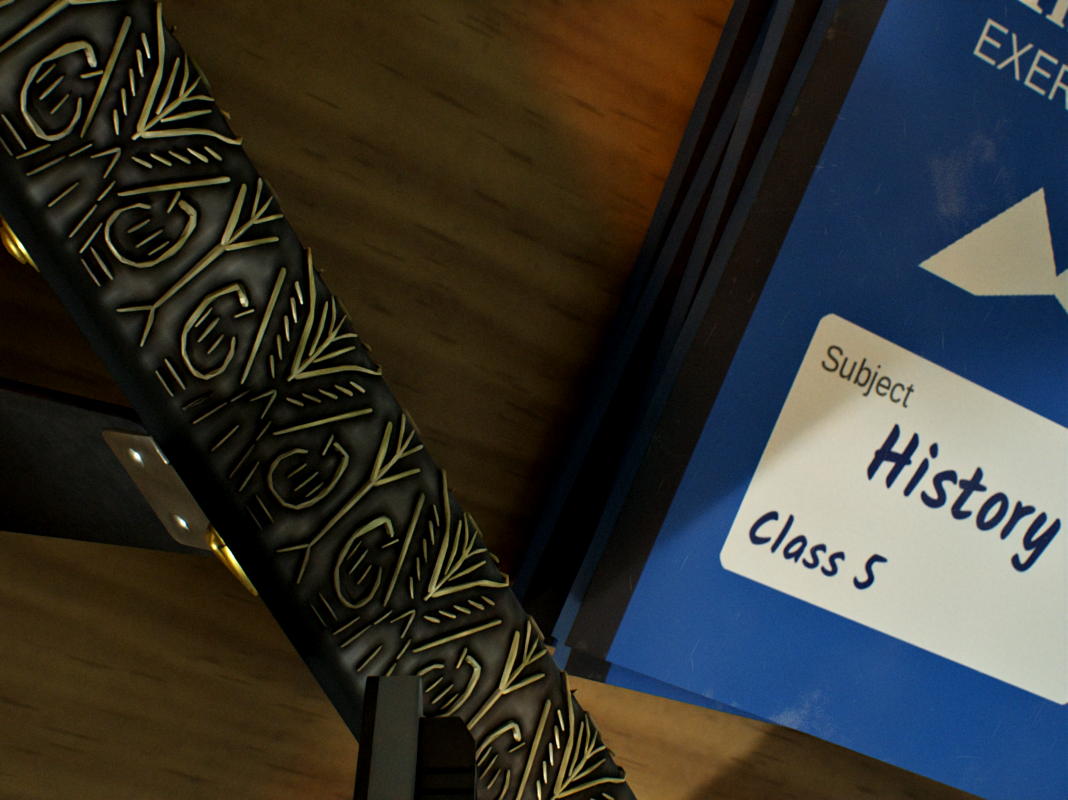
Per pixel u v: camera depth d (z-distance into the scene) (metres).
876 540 0.521
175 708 0.473
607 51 0.492
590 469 0.495
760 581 0.507
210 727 0.478
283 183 0.461
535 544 0.498
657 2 0.496
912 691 0.536
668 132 0.504
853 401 0.510
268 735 0.485
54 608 0.456
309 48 0.458
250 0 0.450
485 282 0.489
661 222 0.502
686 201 0.500
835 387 0.506
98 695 0.464
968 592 0.538
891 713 0.534
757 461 0.500
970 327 0.522
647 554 0.491
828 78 0.488
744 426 0.496
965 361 0.523
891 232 0.505
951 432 0.526
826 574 0.516
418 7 0.468
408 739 0.260
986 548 0.538
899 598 0.528
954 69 0.504
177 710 0.474
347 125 0.466
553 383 0.502
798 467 0.506
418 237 0.479
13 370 0.442
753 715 0.523
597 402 0.499
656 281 0.498
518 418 0.500
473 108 0.479
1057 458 0.543
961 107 0.507
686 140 0.504
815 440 0.507
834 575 0.517
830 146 0.492
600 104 0.494
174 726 0.474
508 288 0.492
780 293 0.494
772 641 0.512
